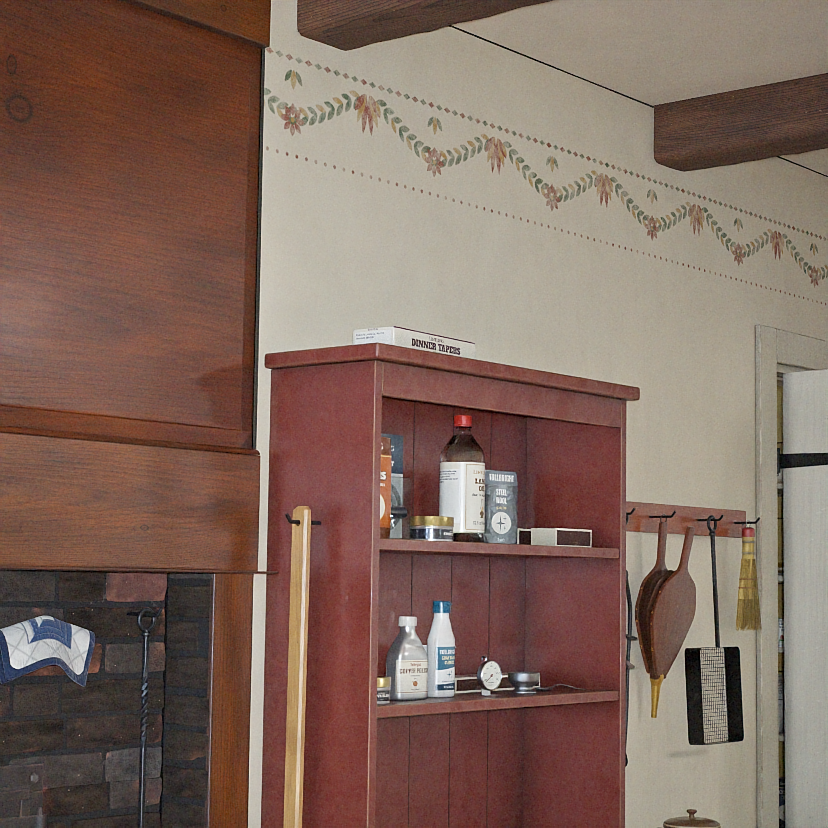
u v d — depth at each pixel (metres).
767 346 4.684
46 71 2.891
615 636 3.652
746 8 3.592
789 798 4.622
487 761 3.676
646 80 4.117
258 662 3.205
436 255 3.658
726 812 4.441
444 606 3.335
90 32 2.967
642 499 4.215
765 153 4.231
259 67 3.291
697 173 4.490
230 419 3.173
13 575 2.942
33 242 2.853
